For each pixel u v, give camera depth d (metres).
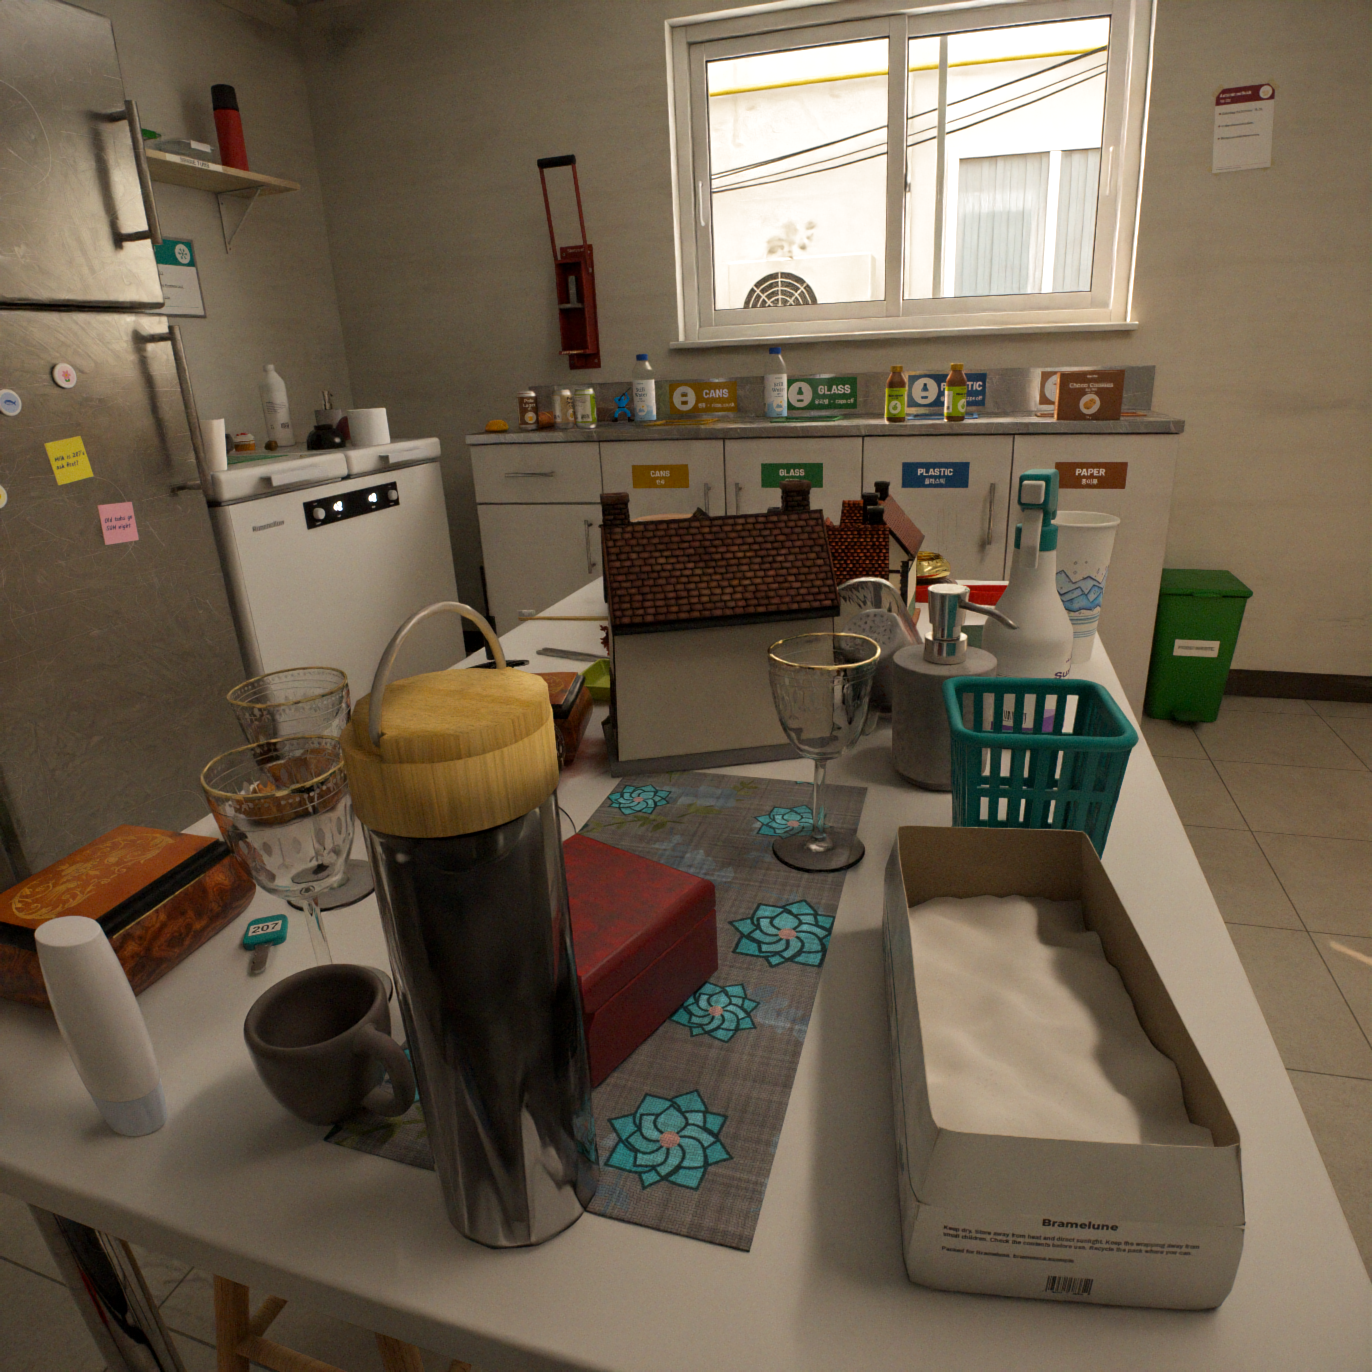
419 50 2.821
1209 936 0.501
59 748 1.578
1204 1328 0.294
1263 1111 0.381
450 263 3.047
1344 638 2.626
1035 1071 0.370
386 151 2.972
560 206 2.870
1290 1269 0.311
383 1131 0.394
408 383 3.255
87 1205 0.367
